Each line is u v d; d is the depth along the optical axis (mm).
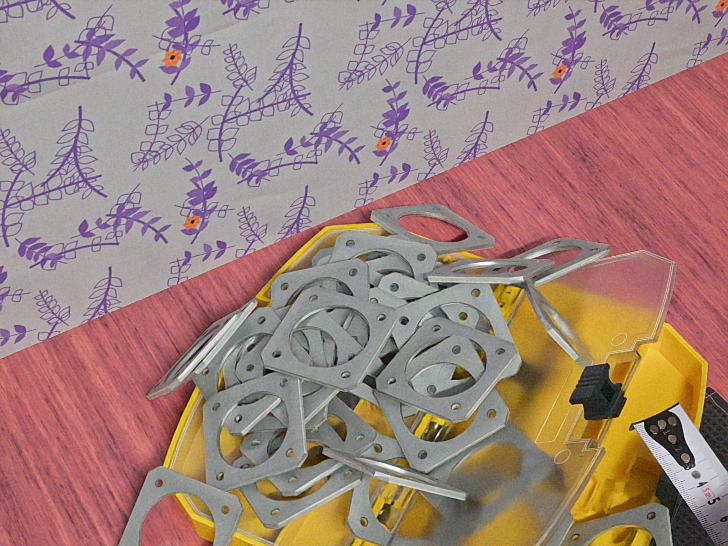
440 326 1097
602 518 1063
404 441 1065
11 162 1046
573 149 1312
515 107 1286
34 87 1012
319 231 1255
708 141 1318
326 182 1228
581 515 1085
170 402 1151
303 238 1250
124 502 1098
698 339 1188
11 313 1148
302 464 1113
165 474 1068
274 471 1044
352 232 1158
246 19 1065
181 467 1109
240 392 1088
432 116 1239
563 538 1042
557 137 1321
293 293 1138
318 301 1108
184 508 1063
